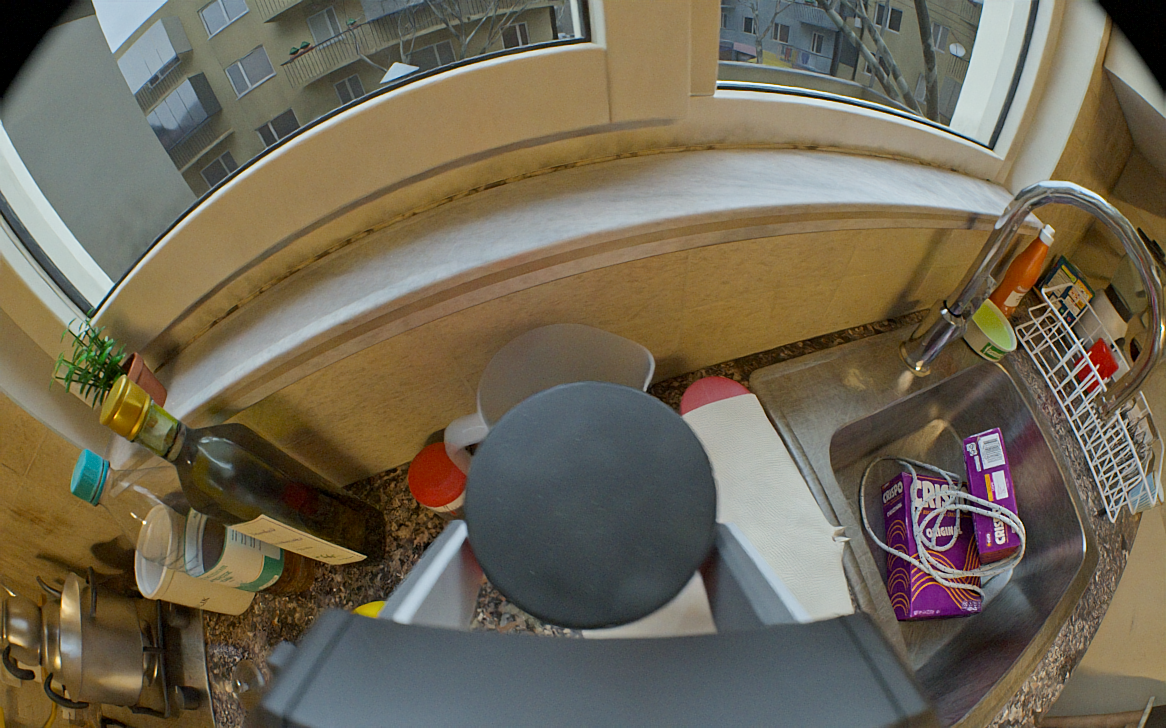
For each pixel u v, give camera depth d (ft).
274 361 0.629
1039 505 1.092
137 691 0.715
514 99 0.559
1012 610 0.985
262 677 0.959
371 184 0.615
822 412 1.224
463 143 0.614
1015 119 0.541
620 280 0.899
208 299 0.677
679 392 1.321
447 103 0.524
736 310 1.119
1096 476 0.796
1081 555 0.752
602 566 0.307
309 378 0.823
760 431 0.883
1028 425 1.129
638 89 0.589
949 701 0.810
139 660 0.788
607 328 1.047
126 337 0.529
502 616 1.051
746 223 0.704
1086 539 0.754
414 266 0.667
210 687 0.930
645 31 0.465
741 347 1.313
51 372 0.383
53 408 0.399
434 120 0.547
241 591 1.046
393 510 1.229
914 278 1.174
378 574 1.133
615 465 0.335
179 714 0.831
